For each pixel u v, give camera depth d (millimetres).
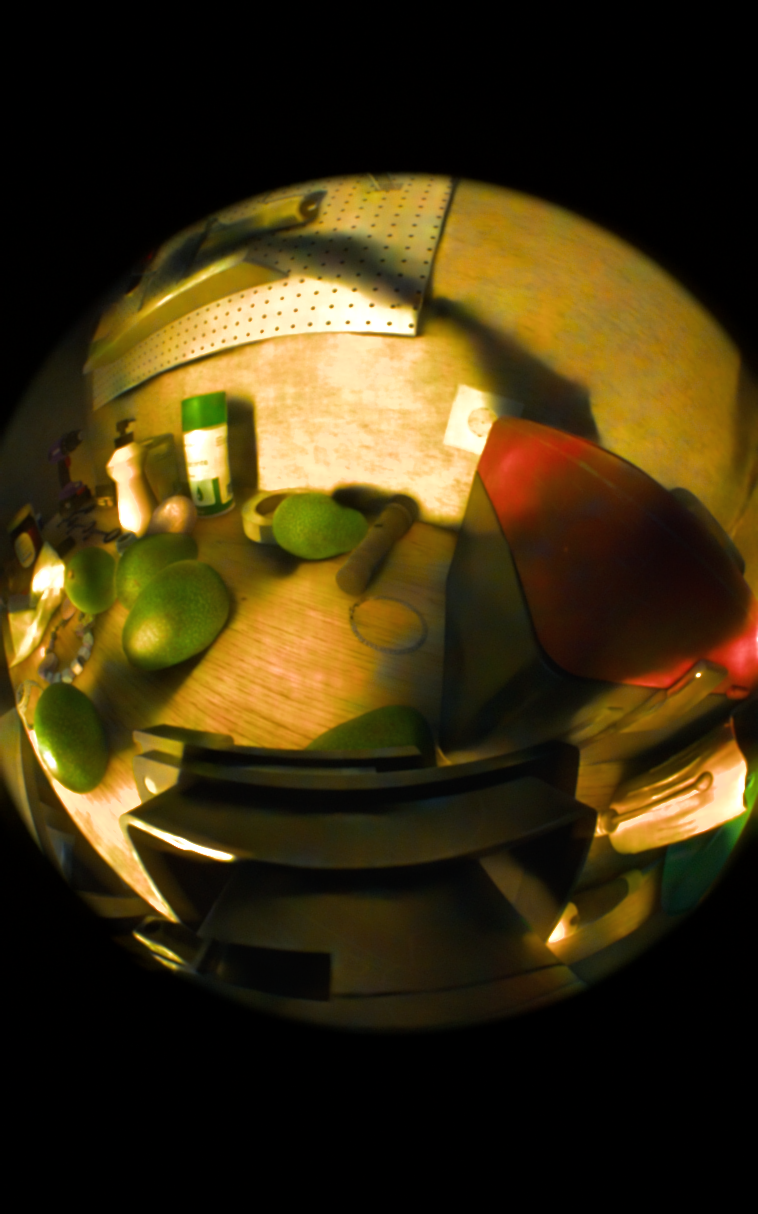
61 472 217
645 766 149
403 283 144
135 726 118
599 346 144
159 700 139
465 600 175
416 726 122
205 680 162
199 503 292
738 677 54
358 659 203
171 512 225
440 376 240
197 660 171
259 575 249
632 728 78
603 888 62
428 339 208
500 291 137
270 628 208
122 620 172
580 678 66
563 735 95
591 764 157
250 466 368
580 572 57
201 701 150
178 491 330
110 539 241
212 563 249
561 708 79
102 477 416
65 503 268
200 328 172
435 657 216
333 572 269
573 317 129
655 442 194
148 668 133
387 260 118
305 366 250
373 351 229
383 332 197
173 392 267
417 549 324
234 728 145
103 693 120
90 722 75
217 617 162
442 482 336
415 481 343
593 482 55
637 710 74
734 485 139
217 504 307
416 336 208
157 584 131
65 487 251
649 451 207
